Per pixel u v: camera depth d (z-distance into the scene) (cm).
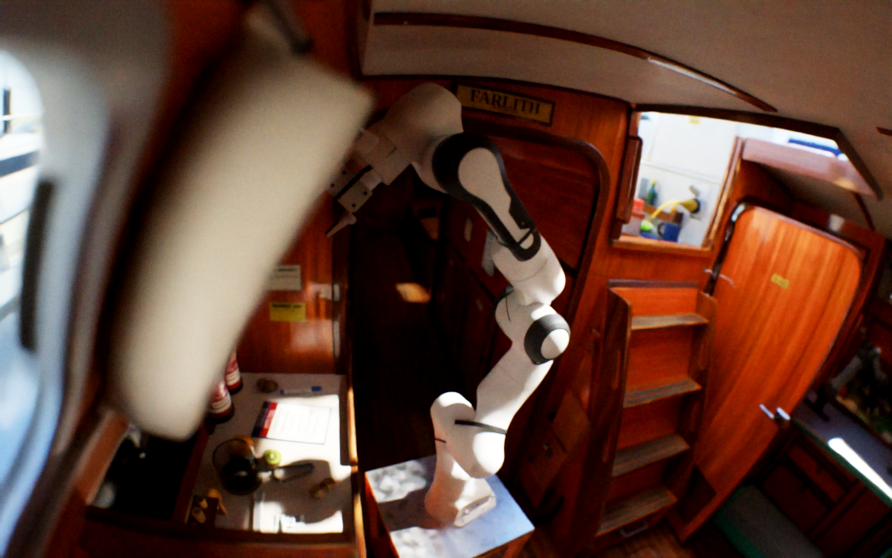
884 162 40.0
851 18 10.8
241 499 68.2
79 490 15.2
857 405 115.2
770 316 116.3
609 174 113.0
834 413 107.0
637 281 134.4
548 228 148.6
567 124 102.8
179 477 63.6
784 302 109.5
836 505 98.2
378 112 88.3
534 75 82.1
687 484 137.4
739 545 119.6
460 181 47.3
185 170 12.5
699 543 137.0
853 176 73.0
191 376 16.5
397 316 341.5
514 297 76.3
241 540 21.4
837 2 10.2
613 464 120.7
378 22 35.3
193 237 13.6
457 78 89.4
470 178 47.1
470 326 239.7
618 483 142.4
